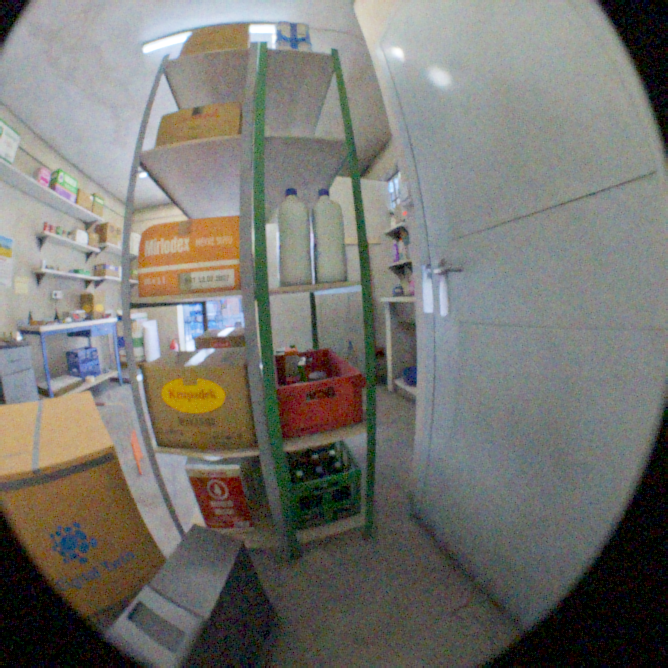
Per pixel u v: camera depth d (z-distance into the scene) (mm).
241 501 580
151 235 567
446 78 452
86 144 1394
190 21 848
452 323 583
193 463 570
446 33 380
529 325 320
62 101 712
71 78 611
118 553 201
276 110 1017
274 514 537
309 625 240
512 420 330
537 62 165
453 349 576
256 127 612
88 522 174
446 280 604
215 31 652
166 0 604
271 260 2378
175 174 703
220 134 645
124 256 497
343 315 2517
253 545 511
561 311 237
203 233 607
